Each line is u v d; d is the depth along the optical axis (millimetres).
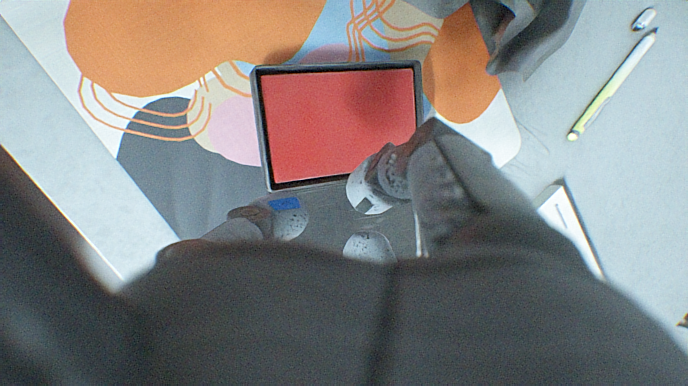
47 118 188
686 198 398
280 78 211
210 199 220
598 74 325
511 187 59
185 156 212
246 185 227
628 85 341
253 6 214
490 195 54
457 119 276
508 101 293
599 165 341
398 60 235
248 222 127
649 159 366
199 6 204
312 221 242
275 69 212
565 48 307
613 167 349
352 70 236
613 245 364
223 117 217
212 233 116
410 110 244
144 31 197
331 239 248
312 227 242
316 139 224
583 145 330
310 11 227
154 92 202
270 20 219
